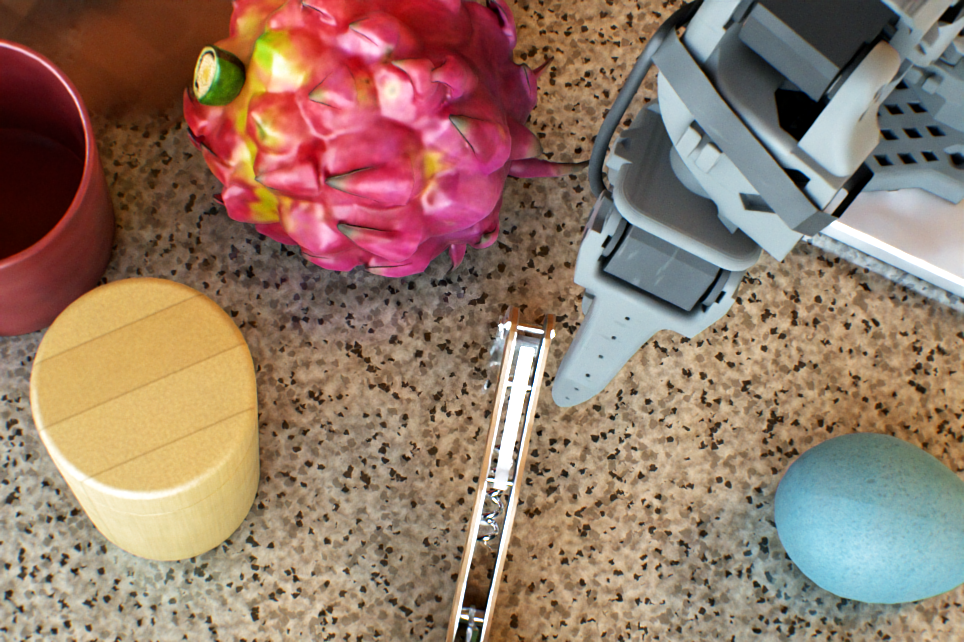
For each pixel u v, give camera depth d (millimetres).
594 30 918
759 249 713
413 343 885
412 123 803
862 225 893
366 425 877
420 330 887
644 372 890
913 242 893
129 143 893
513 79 843
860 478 829
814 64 658
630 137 717
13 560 856
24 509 860
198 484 719
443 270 892
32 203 881
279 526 867
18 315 844
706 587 874
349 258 841
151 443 718
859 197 895
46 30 900
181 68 901
